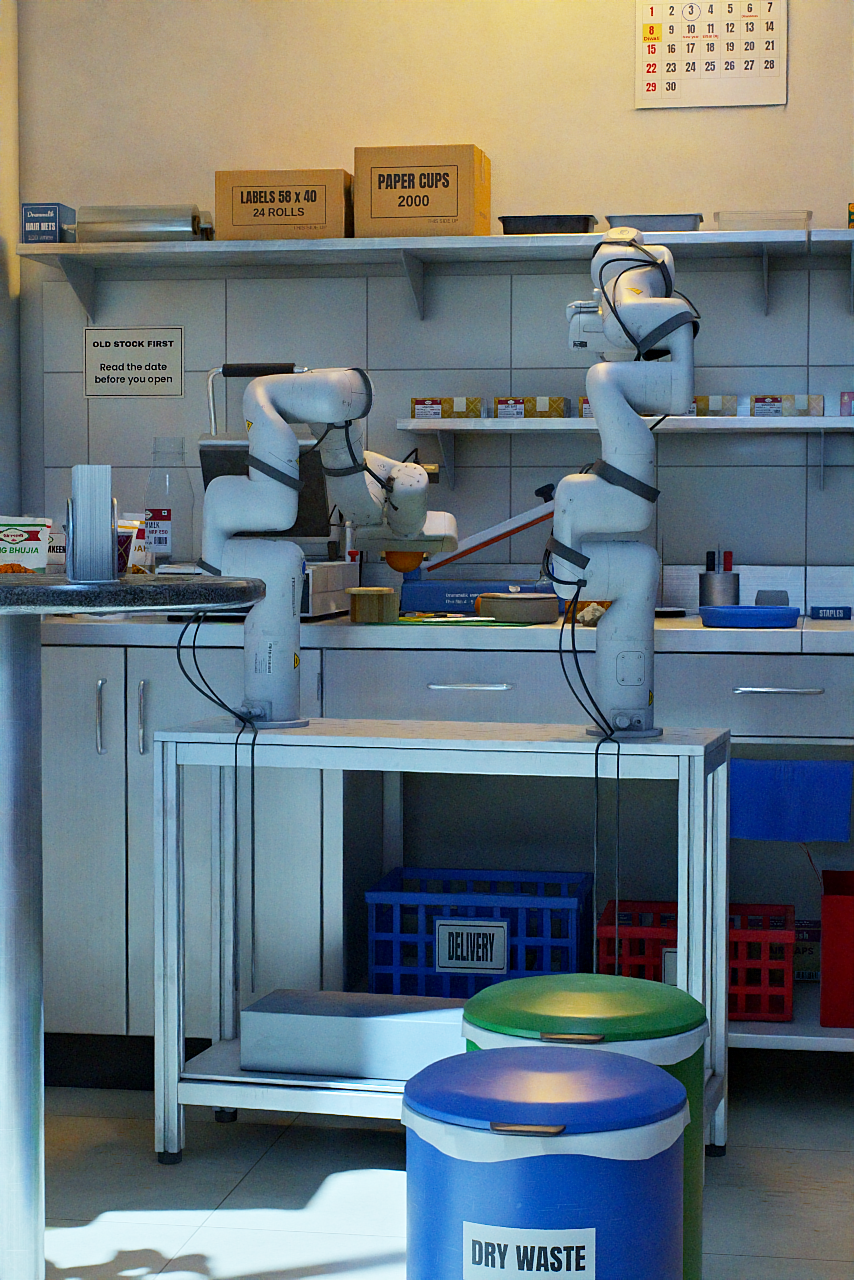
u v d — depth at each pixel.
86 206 4.738
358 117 4.831
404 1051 3.843
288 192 4.628
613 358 4.765
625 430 3.733
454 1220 2.388
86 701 4.328
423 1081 2.464
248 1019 3.909
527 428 4.585
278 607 3.917
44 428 4.971
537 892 4.613
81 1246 3.460
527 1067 2.451
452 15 4.788
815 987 4.583
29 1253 2.743
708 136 4.716
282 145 4.860
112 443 4.948
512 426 4.589
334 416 3.966
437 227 4.576
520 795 4.849
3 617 2.694
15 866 2.712
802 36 4.675
